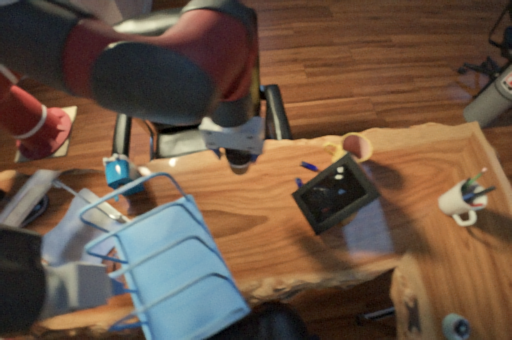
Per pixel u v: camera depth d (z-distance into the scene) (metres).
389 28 2.171
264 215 0.702
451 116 1.762
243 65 0.315
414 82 1.898
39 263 0.222
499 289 0.599
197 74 0.217
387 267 0.638
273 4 2.315
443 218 0.688
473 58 2.027
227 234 0.681
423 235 0.670
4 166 1.626
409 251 0.653
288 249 0.662
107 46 0.193
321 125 1.732
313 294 1.293
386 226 0.683
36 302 0.203
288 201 0.718
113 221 0.690
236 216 0.701
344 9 2.283
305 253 0.657
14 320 0.184
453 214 0.668
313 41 2.089
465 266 0.630
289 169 0.759
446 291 0.606
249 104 0.379
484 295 0.596
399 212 0.699
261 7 2.296
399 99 1.826
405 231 0.676
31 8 0.178
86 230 0.678
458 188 0.620
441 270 0.629
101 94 0.209
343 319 1.238
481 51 2.070
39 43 0.183
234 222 0.694
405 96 1.838
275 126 0.920
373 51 2.040
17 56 0.190
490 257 0.637
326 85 1.883
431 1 2.376
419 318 0.583
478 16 2.299
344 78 1.912
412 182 0.737
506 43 1.495
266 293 0.625
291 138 0.898
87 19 0.195
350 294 1.289
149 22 0.760
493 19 2.291
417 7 2.322
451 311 0.585
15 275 0.193
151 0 2.348
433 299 0.600
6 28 0.177
